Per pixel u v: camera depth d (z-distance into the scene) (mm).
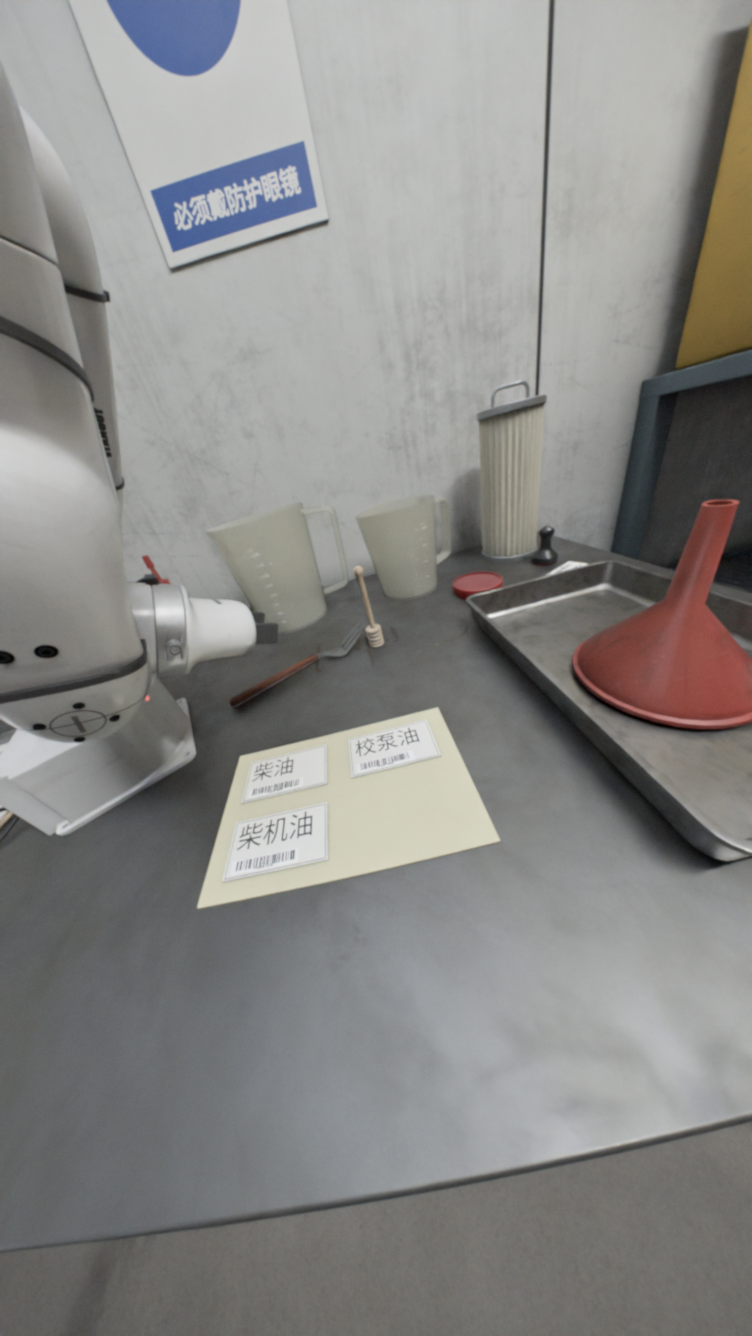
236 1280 419
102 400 219
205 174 354
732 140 349
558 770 202
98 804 262
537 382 506
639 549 648
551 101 352
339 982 141
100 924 186
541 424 427
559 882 152
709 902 132
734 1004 107
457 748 237
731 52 342
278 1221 453
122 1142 113
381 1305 384
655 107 360
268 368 462
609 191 396
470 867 168
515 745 227
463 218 398
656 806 163
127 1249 457
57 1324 416
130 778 271
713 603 268
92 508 126
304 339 449
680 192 402
